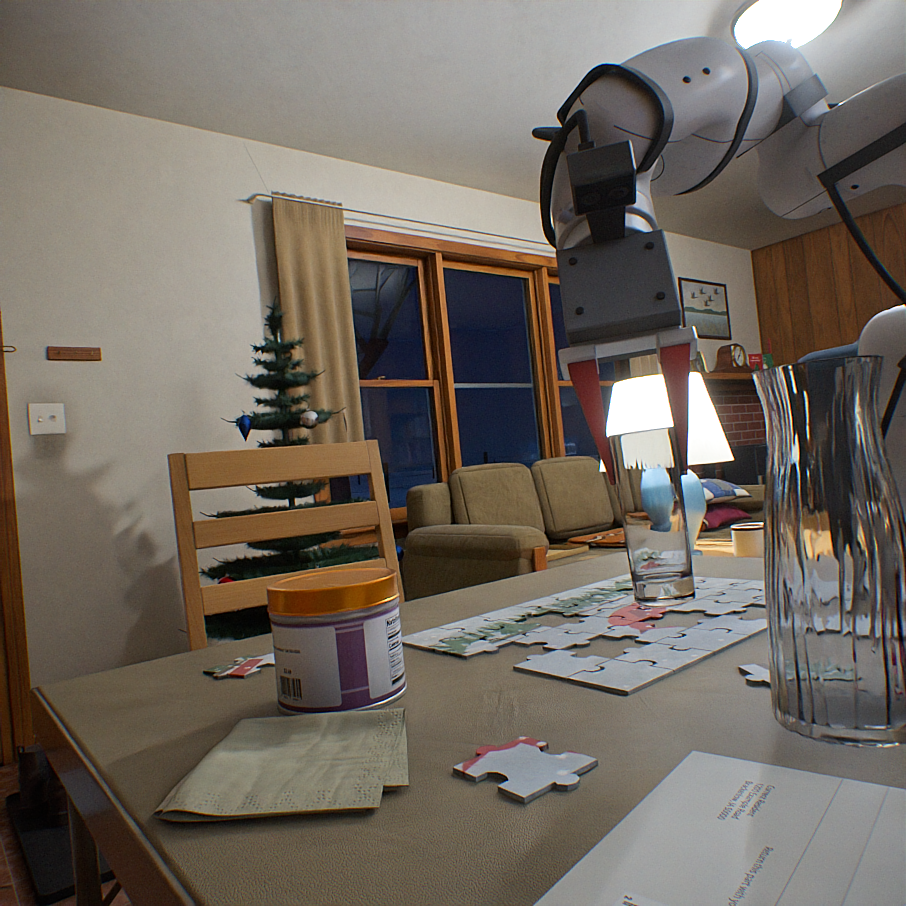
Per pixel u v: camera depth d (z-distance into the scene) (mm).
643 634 619
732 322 5544
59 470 2595
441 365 3782
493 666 575
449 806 343
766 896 250
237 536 1278
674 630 622
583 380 482
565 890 265
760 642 569
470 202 3947
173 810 351
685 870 271
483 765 379
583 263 509
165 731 491
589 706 462
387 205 3597
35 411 2557
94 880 636
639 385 1785
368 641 497
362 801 344
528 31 2558
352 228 3438
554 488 3577
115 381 2738
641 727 418
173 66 2562
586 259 510
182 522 1241
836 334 5312
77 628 2590
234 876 298
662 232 503
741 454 4838
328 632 488
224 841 329
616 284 493
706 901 251
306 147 3288
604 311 485
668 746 387
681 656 542
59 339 2629
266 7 2293
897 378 657
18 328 2549
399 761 389
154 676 645
